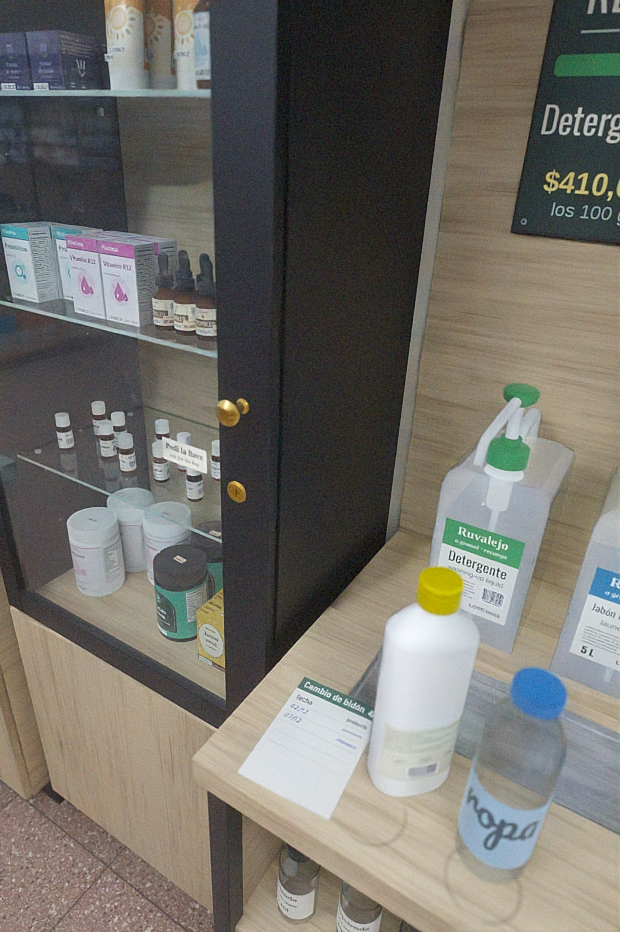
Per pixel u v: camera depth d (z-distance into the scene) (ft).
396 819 1.944
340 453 2.640
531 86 2.335
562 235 2.440
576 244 2.455
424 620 1.736
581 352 2.598
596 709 2.364
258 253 1.850
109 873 4.382
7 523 3.404
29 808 4.780
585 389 2.645
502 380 2.823
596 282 2.468
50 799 4.854
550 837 1.916
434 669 1.744
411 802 1.998
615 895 1.772
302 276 1.983
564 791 2.102
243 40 1.625
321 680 2.444
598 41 2.151
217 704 2.948
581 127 2.272
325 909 2.765
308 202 1.894
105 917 4.132
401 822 1.936
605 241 2.371
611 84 2.177
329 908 2.769
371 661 2.552
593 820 1.971
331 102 1.851
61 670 3.706
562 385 2.690
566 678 2.421
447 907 1.722
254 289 1.907
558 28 2.197
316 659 2.545
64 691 3.798
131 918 4.134
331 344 2.288
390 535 3.606
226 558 2.476
